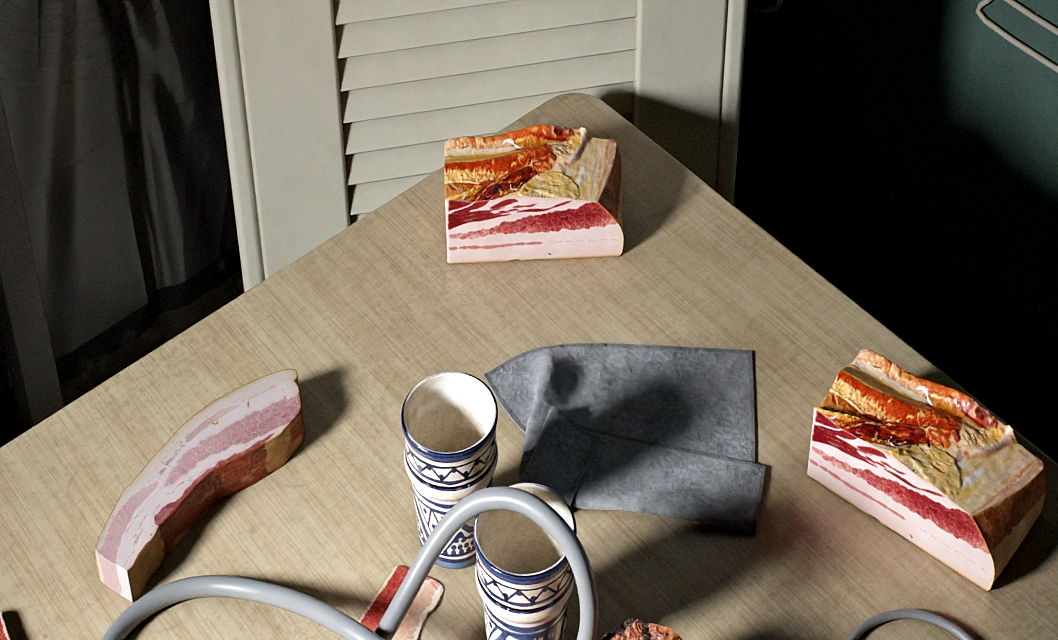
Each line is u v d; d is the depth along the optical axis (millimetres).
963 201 2331
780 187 2658
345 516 1401
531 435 1445
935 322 2476
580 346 1531
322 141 1812
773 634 1311
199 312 2478
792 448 1444
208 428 1427
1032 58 2147
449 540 1248
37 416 2209
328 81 1775
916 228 2424
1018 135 2210
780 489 1412
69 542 1387
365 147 1833
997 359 2398
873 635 1308
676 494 1400
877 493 1373
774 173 2609
